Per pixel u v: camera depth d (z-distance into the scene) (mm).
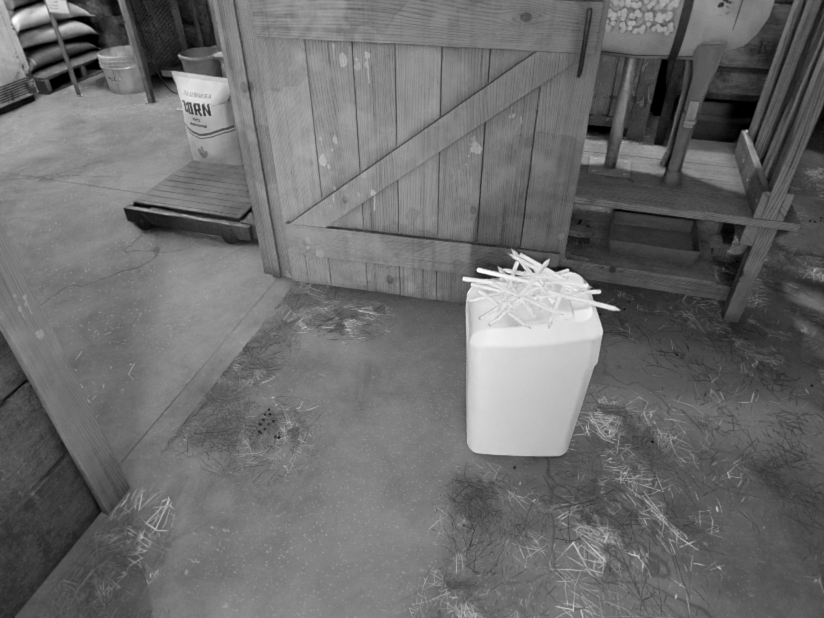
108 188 2886
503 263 1936
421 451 1604
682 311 2076
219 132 2833
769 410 1710
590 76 1553
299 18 1616
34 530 1266
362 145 1820
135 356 1916
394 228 1974
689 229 2243
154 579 1327
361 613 1264
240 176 2715
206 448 1618
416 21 1552
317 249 2076
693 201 1877
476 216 1877
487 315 1333
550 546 1382
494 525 1426
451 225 1917
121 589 1310
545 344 1312
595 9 1442
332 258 2109
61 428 1263
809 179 2895
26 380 1216
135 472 1557
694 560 1352
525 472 1547
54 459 1287
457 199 1856
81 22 4461
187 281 2250
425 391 1782
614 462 1566
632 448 1606
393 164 1815
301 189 1966
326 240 2044
